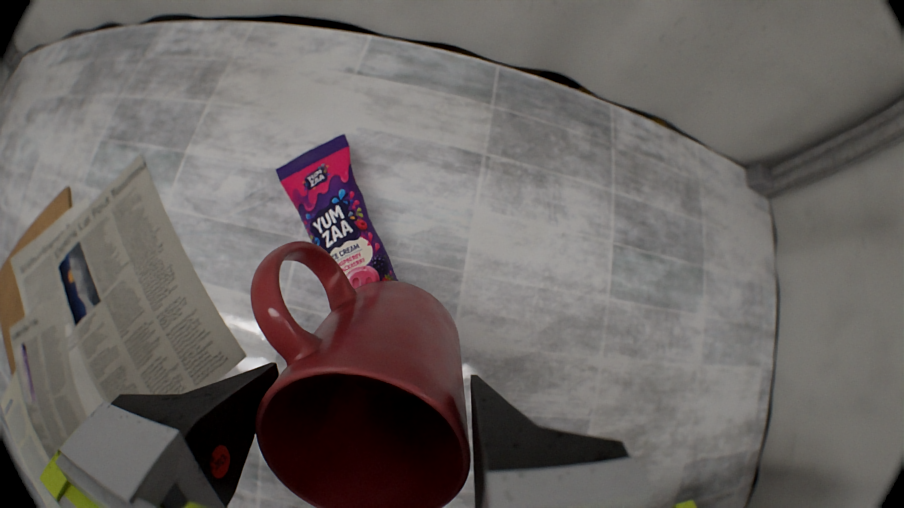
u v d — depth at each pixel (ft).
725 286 1.048
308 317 0.776
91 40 0.755
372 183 0.874
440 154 0.927
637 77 0.952
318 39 0.934
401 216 0.871
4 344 0.443
